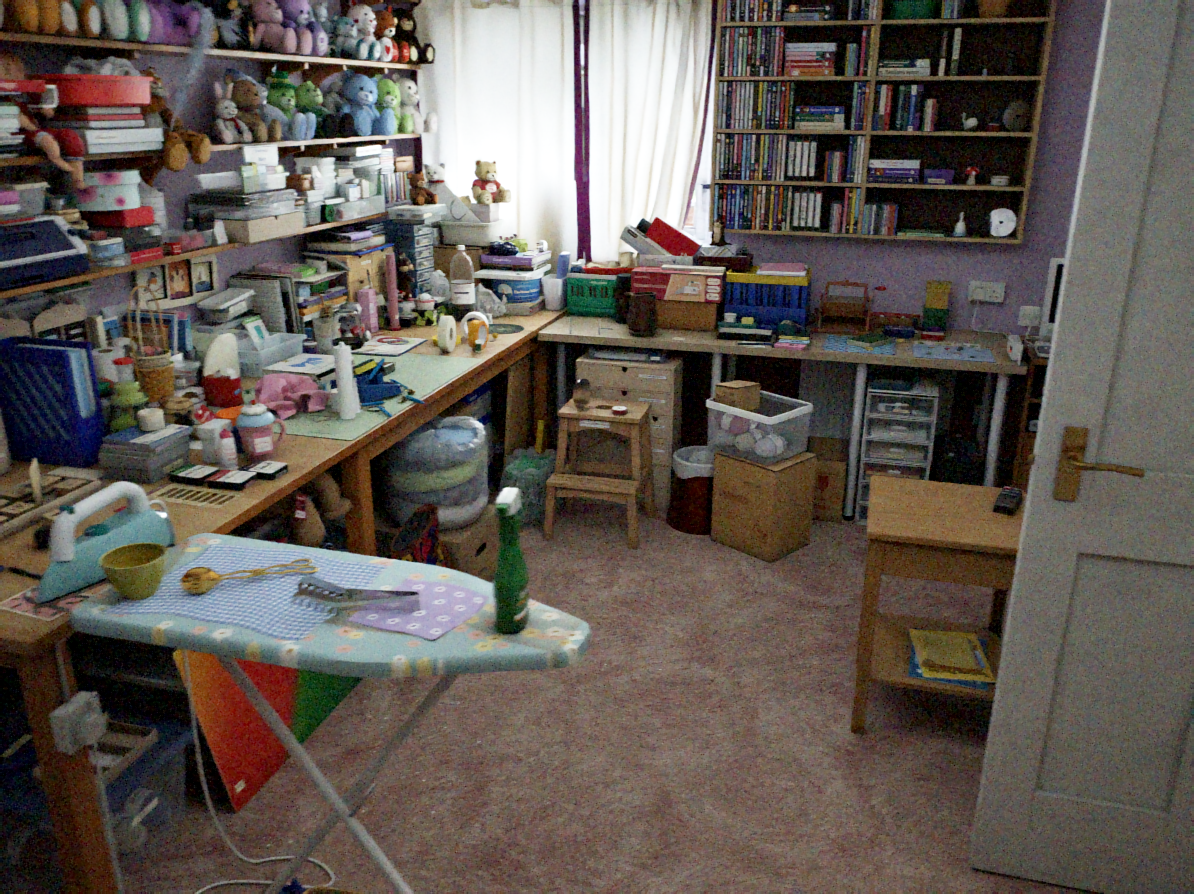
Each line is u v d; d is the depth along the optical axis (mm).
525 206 4555
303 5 3555
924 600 3489
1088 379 1850
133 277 3195
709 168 4581
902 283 4351
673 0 4144
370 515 2965
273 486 2464
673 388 4042
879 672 2716
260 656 1502
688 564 3752
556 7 4294
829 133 4101
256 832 2367
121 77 2705
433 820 2410
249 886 2205
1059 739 2112
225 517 2279
